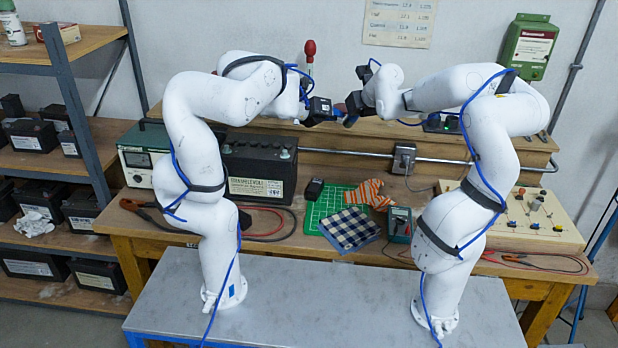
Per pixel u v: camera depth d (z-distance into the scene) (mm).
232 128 1590
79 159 1474
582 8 1352
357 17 1458
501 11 1390
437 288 914
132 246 1378
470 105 693
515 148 1475
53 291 1959
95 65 1683
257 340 936
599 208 1803
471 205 738
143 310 992
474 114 679
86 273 1894
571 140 1632
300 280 1096
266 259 1158
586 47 1405
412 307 1021
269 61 773
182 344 1741
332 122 1561
